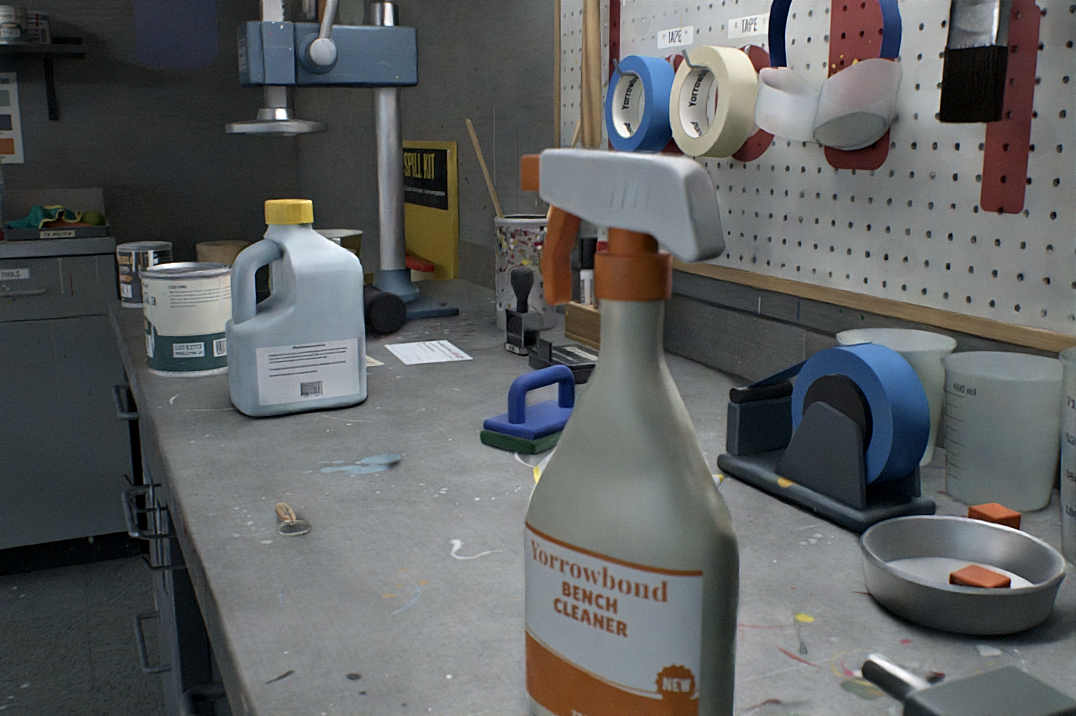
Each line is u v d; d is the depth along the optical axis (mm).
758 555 702
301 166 3365
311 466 894
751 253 1163
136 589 2724
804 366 794
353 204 2813
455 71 2024
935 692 406
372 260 2690
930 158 912
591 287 1416
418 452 932
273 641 585
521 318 1340
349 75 1575
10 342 2634
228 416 1052
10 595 2687
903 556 683
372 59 1585
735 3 1148
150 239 3277
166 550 1439
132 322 1580
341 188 2916
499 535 739
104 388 2748
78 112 3124
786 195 1101
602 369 453
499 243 1482
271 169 3387
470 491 830
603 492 453
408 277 1698
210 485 846
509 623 606
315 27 1542
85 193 3157
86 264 2672
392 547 718
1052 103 794
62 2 3050
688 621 439
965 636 587
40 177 3116
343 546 720
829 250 1044
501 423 943
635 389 445
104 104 3149
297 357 1045
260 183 3381
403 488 838
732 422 861
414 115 2275
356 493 826
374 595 644
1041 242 815
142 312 1668
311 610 624
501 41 1808
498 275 1498
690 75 1139
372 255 2686
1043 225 812
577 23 1490
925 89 910
